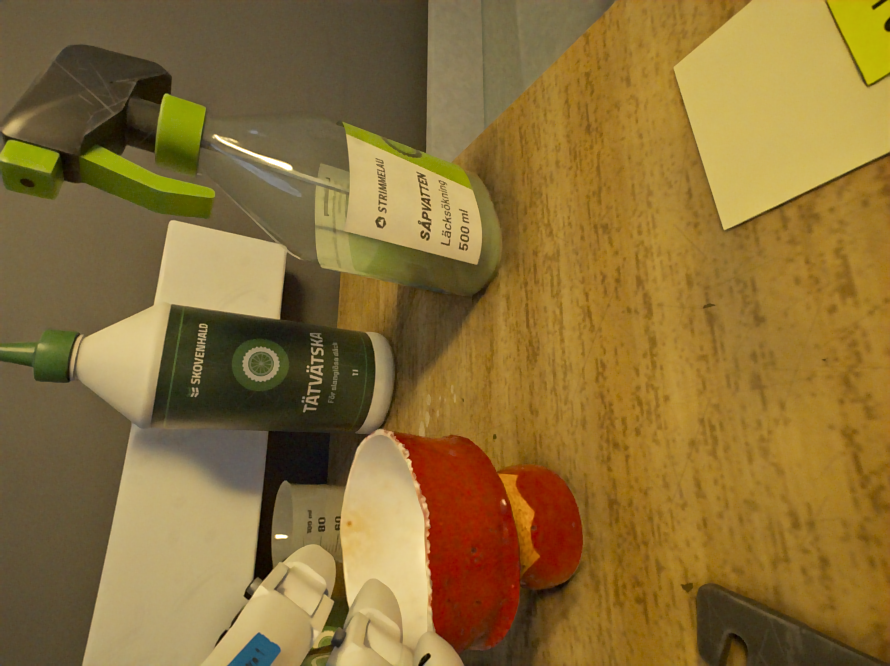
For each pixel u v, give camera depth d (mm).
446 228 241
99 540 385
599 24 220
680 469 155
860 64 128
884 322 117
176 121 200
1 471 364
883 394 115
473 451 172
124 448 407
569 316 210
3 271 393
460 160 321
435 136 605
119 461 403
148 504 363
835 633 117
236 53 552
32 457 375
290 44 595
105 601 337
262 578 439
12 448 370
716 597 136
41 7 456
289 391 319
